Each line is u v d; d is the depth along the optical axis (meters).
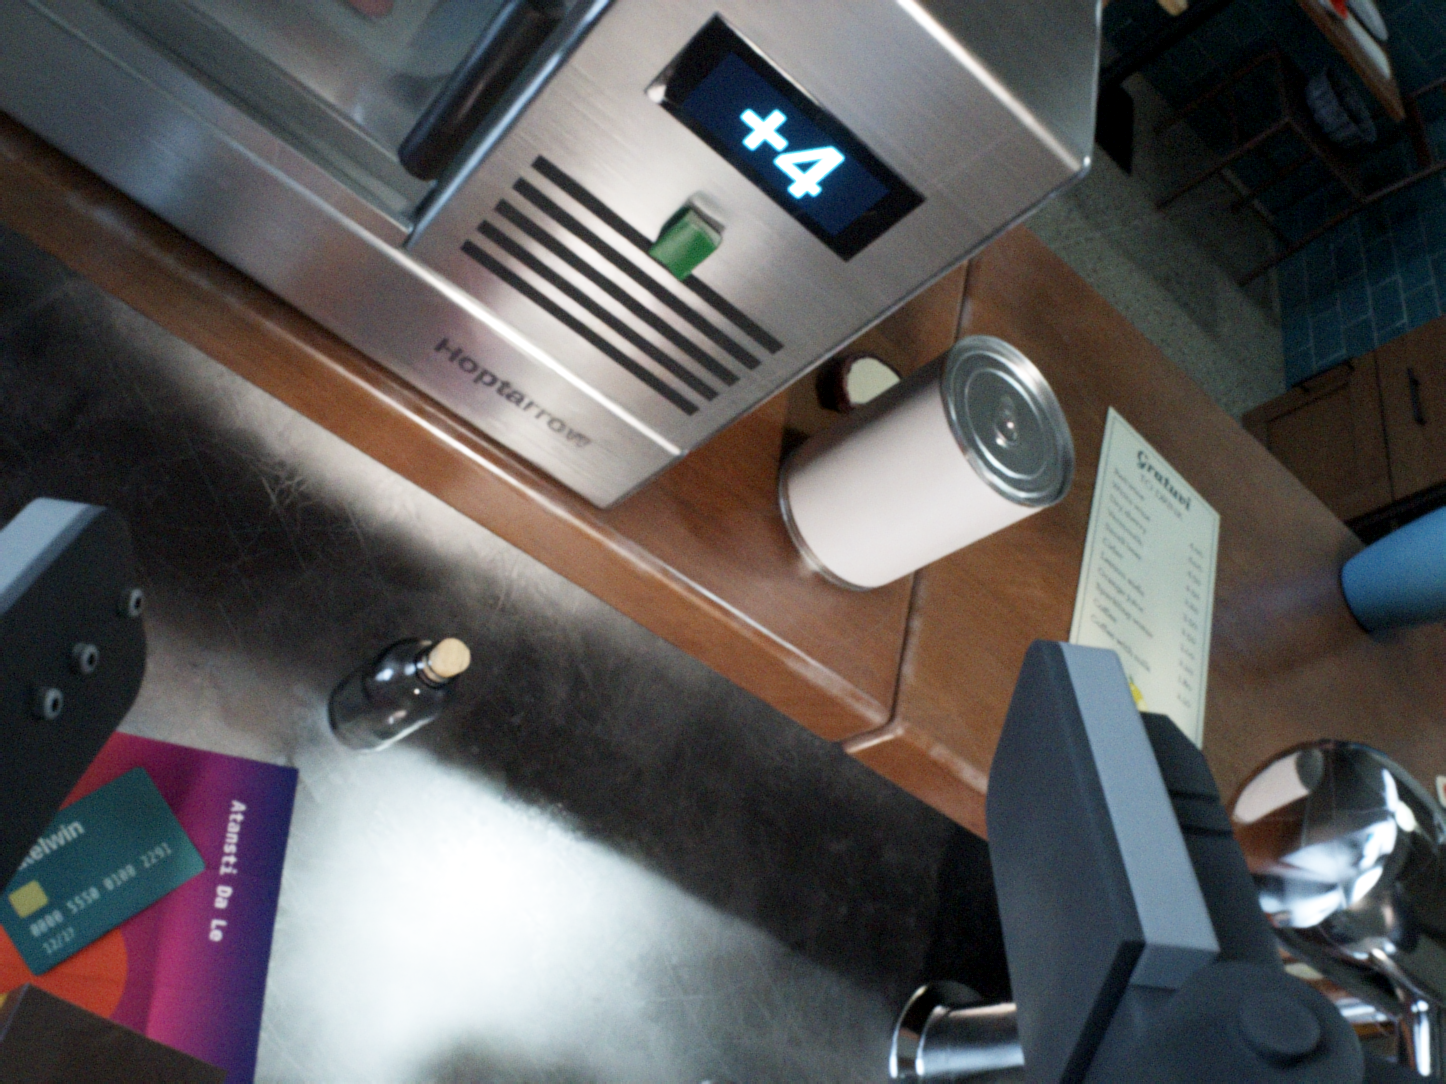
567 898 0.643
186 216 0.430
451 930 0.598
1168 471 0.830
